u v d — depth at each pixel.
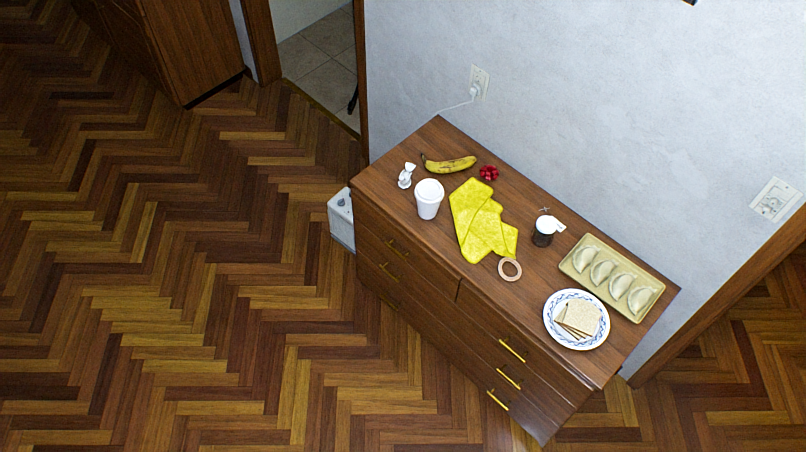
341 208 2.478
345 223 2.505
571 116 1.719
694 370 2.399
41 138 2.970
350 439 2.212
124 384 2.299
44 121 3.034
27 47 3.337
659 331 2.027
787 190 1.361
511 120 1.919
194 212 2.751
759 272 1.552
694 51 1.327
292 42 3.420
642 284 1.787
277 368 2.354
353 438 2.214
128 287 2.529
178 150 2.953
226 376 2.329
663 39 1.364
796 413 2.312
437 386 2.333
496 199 1.950
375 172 1.997
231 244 2.662
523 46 1.689
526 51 1.692
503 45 1.743
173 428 2.213
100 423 2.214
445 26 1.874
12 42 3.357
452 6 1.797
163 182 2.841
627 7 1.381
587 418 2.280
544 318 1.700
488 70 1.854
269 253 2.642
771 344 2.471
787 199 1.376
